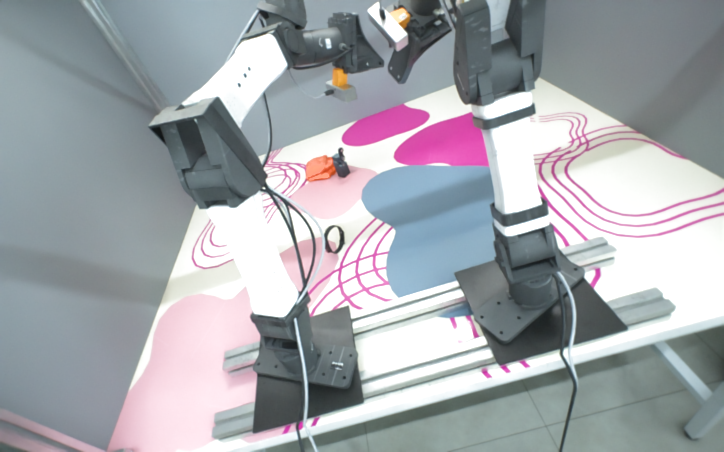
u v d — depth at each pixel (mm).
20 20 832
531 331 562
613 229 704
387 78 1358
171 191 1214
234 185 430
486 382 583
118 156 1010
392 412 611
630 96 871
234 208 455
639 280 614
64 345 684
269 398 620
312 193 1151
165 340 871
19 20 829
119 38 1136
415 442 1229
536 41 409
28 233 687
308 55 625
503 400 1238
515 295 581
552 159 909
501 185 498
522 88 444
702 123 714
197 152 454
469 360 566
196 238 1173
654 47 763
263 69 513
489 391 1273
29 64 816
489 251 760
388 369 597
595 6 886
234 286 937
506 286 623
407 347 658
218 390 719
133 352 838
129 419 735
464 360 568
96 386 721
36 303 659
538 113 1080
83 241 803
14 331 608
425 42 640
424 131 1215
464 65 429
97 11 1083
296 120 1418
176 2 1126
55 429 621
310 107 1392
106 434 708
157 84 1270
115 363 781
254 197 480
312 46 619
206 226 1209
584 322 547
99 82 1034
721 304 548
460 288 676
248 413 624
